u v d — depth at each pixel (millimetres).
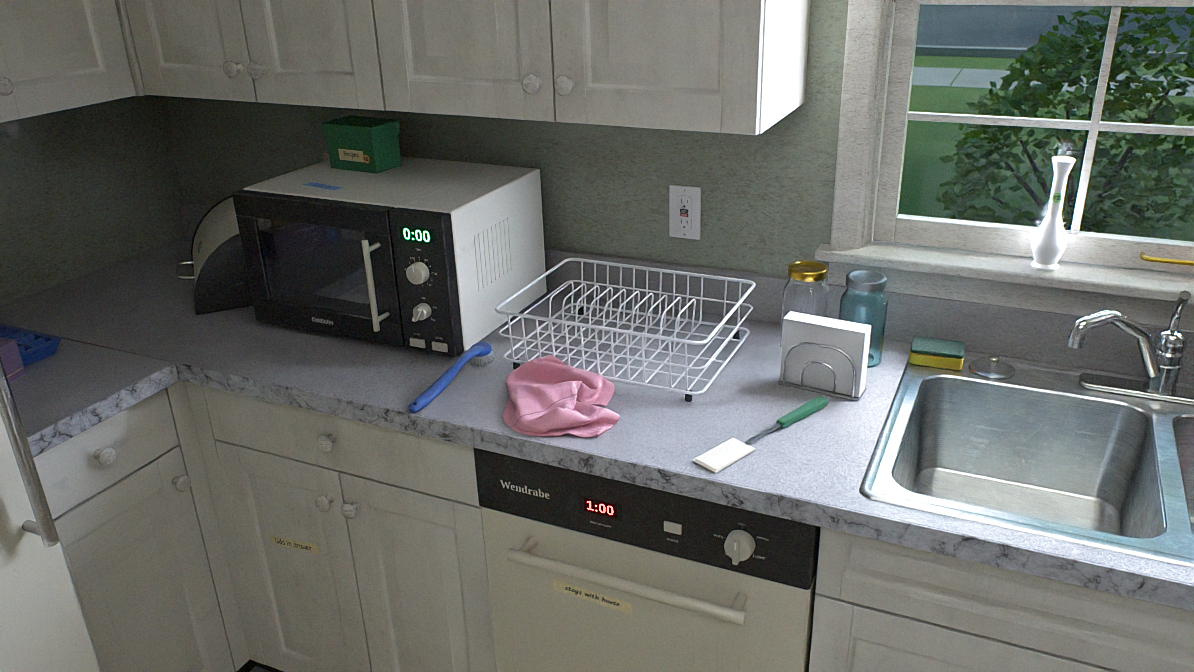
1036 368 1738
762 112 1529
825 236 1871
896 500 1359
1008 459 1726
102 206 2381
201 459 2016
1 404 1362
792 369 1696
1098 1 1568
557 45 1607
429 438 1704
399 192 1858
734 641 1569
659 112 1576
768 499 1398
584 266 2111
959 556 1301
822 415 1603
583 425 1582
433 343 1820
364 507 1854
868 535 1349
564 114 1652
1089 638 1311
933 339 1790
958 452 1762
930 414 1746
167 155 2536
